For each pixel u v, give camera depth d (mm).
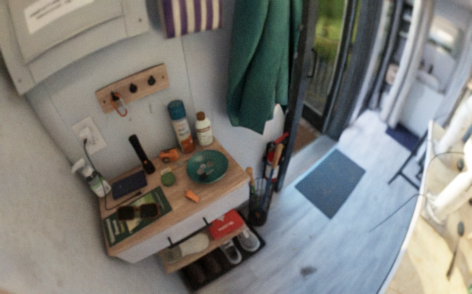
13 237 89
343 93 1523
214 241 818
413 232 372
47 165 262
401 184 1364
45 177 240
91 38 231
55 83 266
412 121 1909
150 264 617
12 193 121
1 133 119
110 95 378
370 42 1064
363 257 960
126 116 456
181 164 571
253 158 1015
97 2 194
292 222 1246
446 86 1379
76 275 191
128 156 530
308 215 1276
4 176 111
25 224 128
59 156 332
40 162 236
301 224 1227
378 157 1655
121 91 393
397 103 1796
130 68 389
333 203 1324
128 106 444
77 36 208
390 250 939
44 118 280
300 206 1338
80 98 336
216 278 950
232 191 520
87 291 190
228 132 768
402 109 1840
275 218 1280
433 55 1391
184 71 495
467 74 658
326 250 1056
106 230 387
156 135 560
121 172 542
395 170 1501
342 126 1713
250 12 332
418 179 1368
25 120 203
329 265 972
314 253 1053
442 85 1400
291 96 856
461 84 824
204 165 560
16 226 105
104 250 356
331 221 1216
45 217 191
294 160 1684
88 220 359
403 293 246
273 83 444
